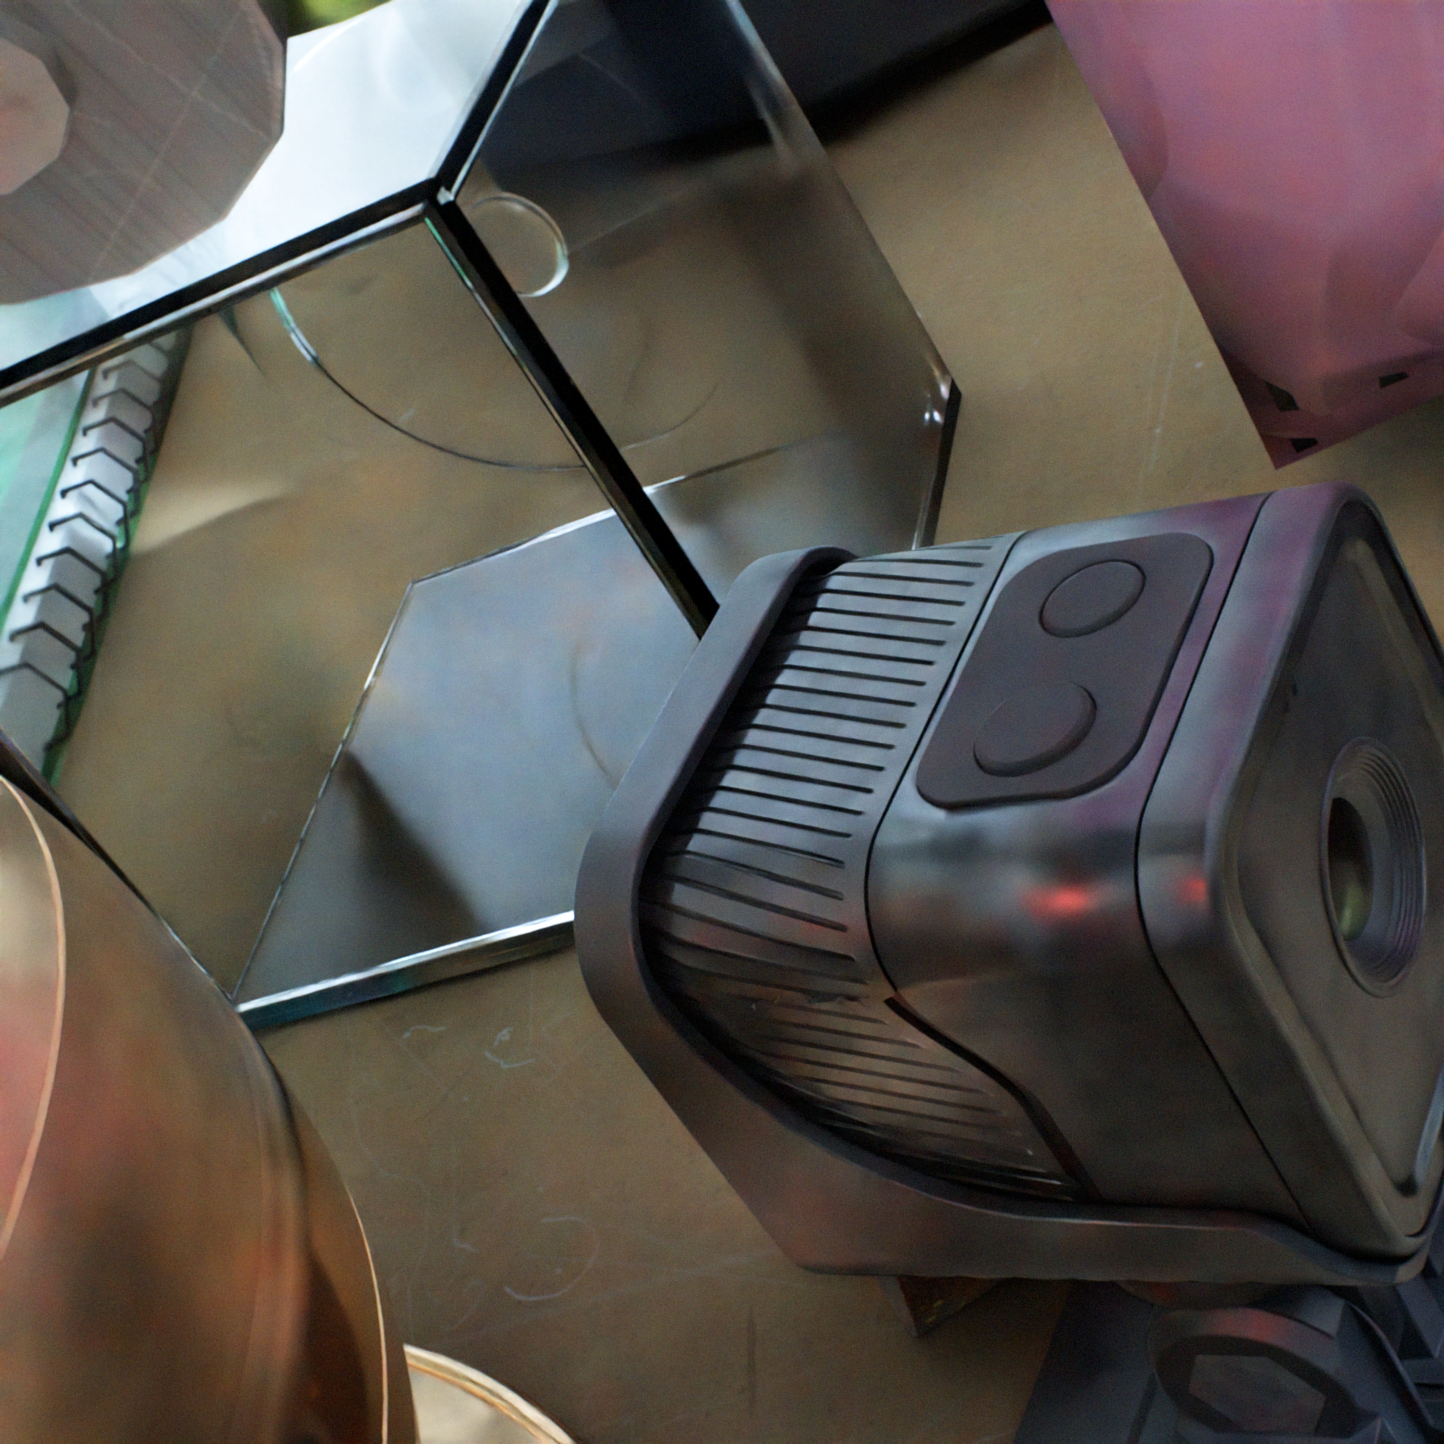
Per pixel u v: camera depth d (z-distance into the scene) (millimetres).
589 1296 218
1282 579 128
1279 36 208
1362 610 135
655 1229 220
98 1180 133
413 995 265
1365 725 134
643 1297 215
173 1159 140
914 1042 132
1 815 154
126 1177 135
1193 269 239
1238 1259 132
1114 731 125
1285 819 125
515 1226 230
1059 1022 126
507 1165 237
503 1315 222
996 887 123
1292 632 126
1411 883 137
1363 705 134
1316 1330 151
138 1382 128
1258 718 122
